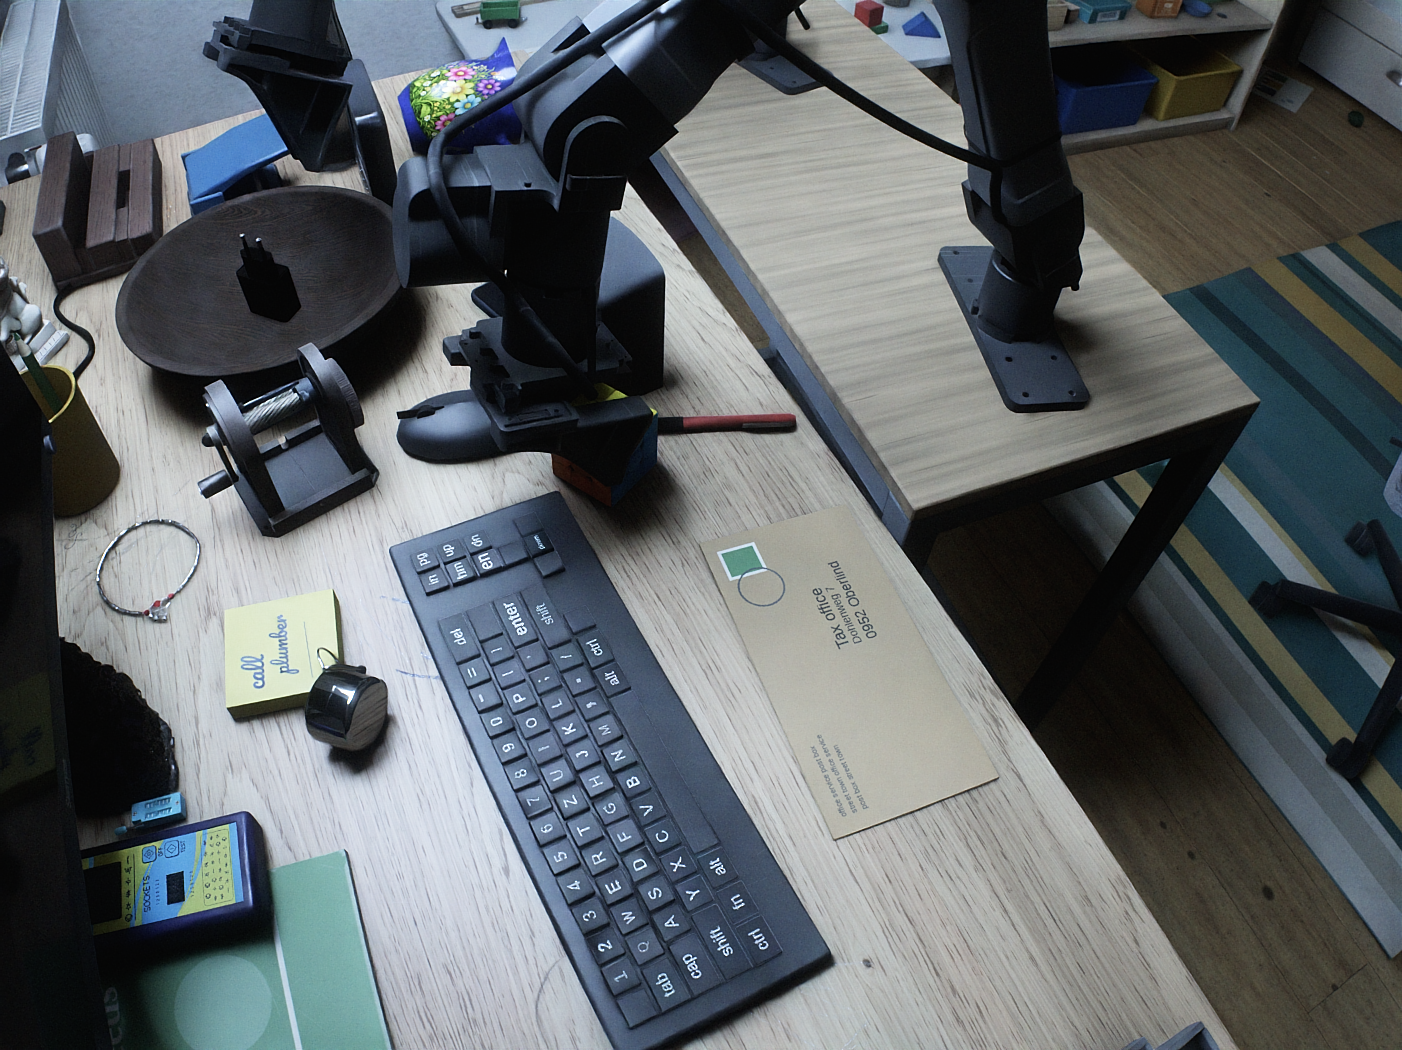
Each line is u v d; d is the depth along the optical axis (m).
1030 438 0.711
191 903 0.480
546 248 0.535
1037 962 0.507
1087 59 2.533
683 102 0.484
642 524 0.694
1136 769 1.359
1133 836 1.294
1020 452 0.702
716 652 0.631
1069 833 0.555
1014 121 0.584
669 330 0.823
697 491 0.714
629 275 0.684
